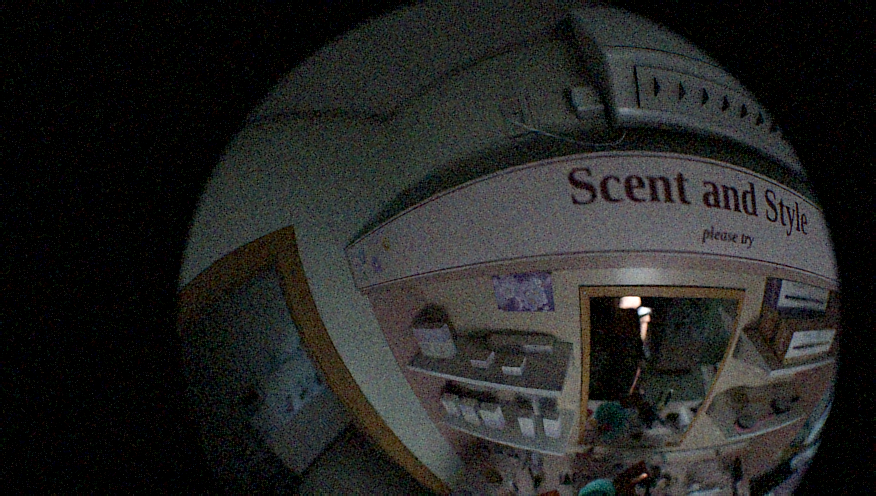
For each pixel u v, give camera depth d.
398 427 0.607
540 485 0.785
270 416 1.116
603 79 0.157
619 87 0.148
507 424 0.712
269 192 0.182
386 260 0.379
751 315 0.297
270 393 1.353
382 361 0.578
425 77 0.280
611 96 0.177
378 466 1.682
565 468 0.840
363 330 0.518
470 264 0.309
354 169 0.402
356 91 0.206
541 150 0.380
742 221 0.118
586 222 0.219
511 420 0.726
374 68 0.150
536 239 0.254
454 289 0.656
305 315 0.342
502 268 0.301
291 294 0.302
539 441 0.619
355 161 0.394
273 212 0.214
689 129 0.170
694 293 0.365
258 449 0.764
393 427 0.587
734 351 0.357
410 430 0.655
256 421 0.892
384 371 0.582
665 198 0.164
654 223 0.185
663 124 0.190
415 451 0.660
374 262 0.399
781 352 0.171
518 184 0.226
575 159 0.185
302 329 0.339
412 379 0.670
